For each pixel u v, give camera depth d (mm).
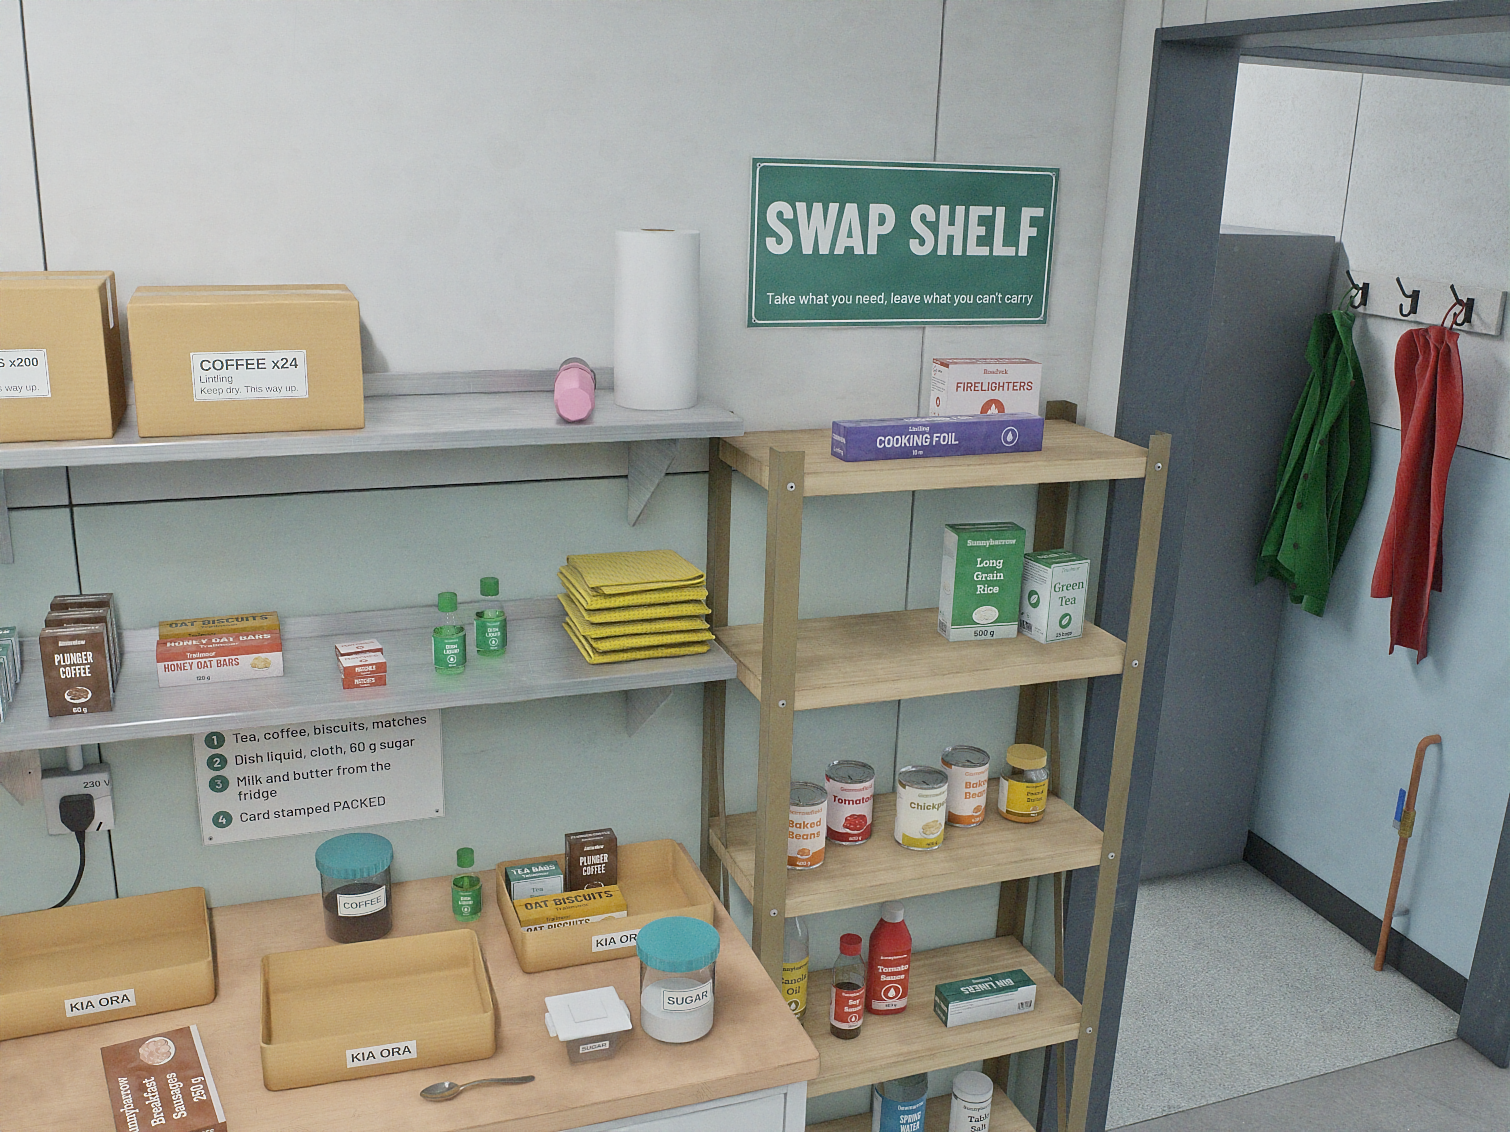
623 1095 1617
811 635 2100
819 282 2021
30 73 1610
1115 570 2212
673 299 1768
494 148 1818
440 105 1780
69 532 1771
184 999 1736
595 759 2124
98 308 1503
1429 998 3415
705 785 2178
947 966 2399
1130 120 2076
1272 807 3959
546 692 1780
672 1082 1643
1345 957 3590
